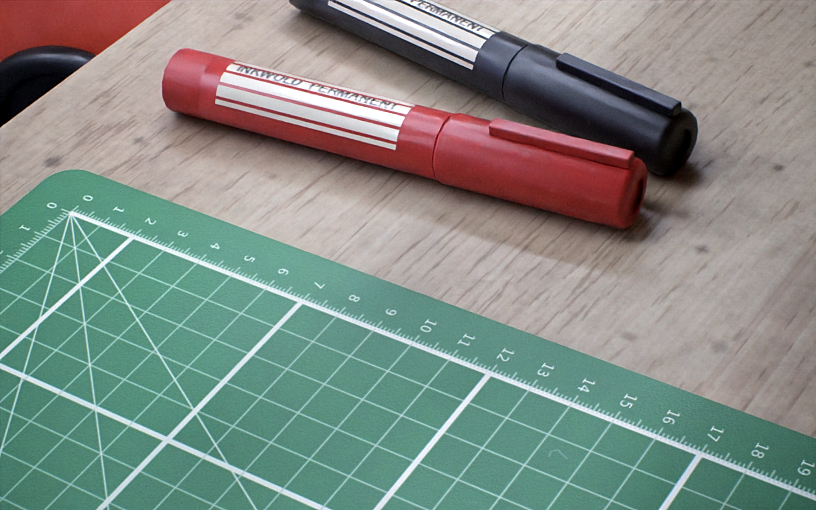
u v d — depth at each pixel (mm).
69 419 395
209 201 455
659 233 433
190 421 392
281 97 462
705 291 416
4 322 421
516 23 507
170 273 431
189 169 466
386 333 409
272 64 500
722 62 485
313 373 401
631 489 368
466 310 413
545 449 378
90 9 1213
